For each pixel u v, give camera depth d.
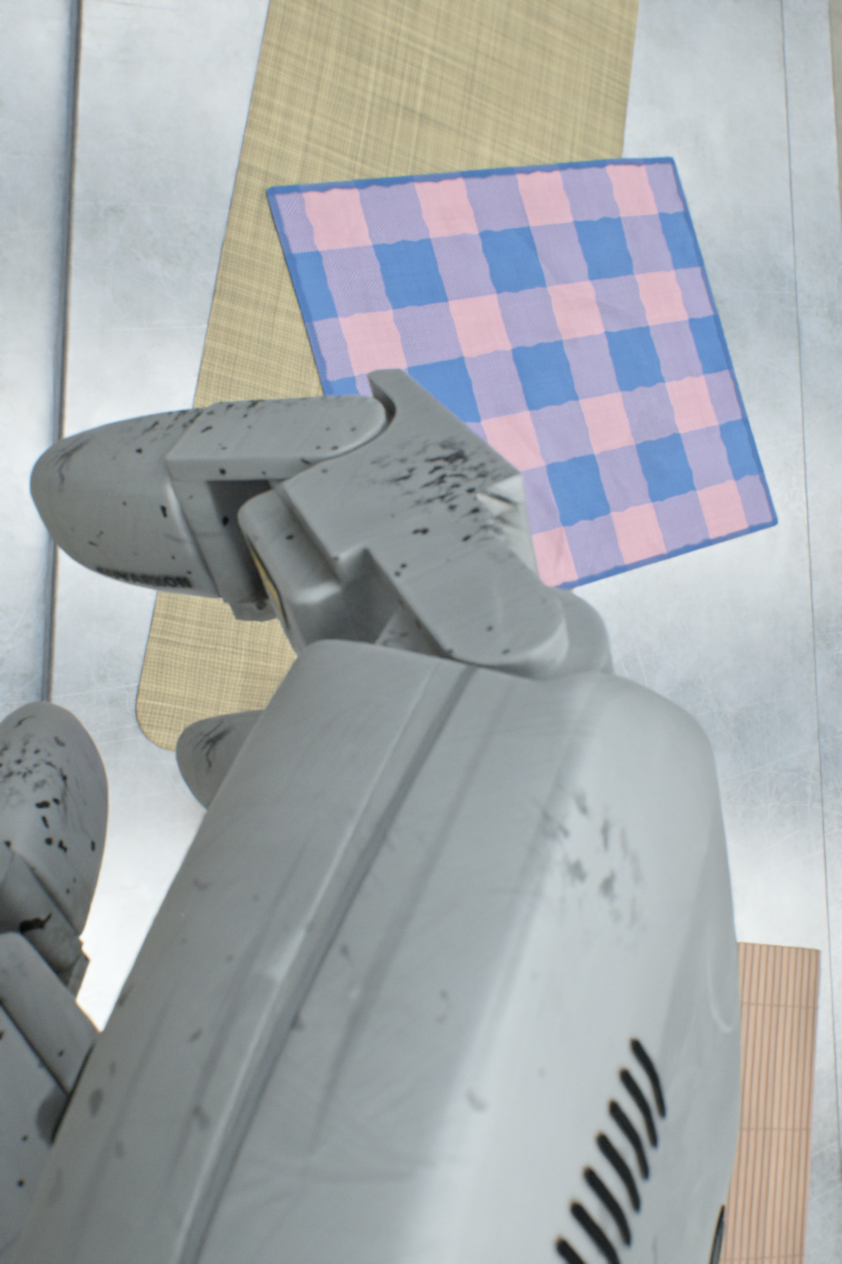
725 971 0.094
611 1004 0.069
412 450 0.116
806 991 0.563
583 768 0.074
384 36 0.520
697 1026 0.085
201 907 0.074
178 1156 0.063
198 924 0.073
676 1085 0.079
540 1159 0.062
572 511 0.533
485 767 0.075
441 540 0.101
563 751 0.075
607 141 0.574
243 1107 0.063
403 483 0.111
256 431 0.128
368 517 0.107
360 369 0.491
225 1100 0.064
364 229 0.501
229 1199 0.061
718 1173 0.103
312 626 0.108
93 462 0.138
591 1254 0.065
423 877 0.070
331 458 0.120
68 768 0.142
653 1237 0.077
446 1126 0.060
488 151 0.539
